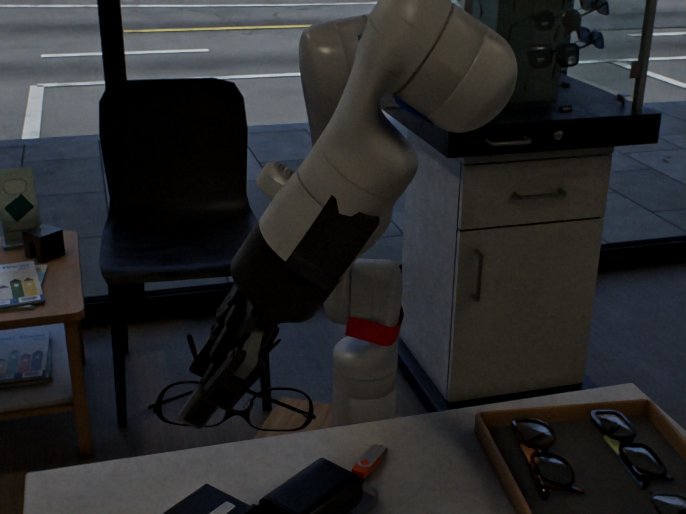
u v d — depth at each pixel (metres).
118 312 2.378
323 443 1.113
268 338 0.663
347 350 1.264
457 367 2.482
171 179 2.691
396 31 0.559
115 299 2.365
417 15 0.558
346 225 0.620
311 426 1.454
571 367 2.595
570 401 1.211
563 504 0.998
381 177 0.604
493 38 0.578
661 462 1.044
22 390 2.335
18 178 2.534
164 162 2.679
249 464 1.071
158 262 2.378
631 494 1.016
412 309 2.739
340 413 1.290
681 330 3.066
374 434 1.133
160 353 2.869
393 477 1.052
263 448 1.102
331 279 0.639
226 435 2.452
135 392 2.650
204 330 3.018
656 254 3.578
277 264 0.637
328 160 0.609
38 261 2.465
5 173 2.519
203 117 2.670
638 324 3.103
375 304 1.205
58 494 1.015
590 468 1.060
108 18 2.675
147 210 2.669
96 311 3.014
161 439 2.431
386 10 0.565
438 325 2.536
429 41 0.560
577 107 2.312
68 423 2.496
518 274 2.421
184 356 2.853
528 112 2.255
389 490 1.030
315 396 2.643
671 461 1.075
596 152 2.344
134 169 2.654
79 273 2.396
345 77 0.858
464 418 1.169
